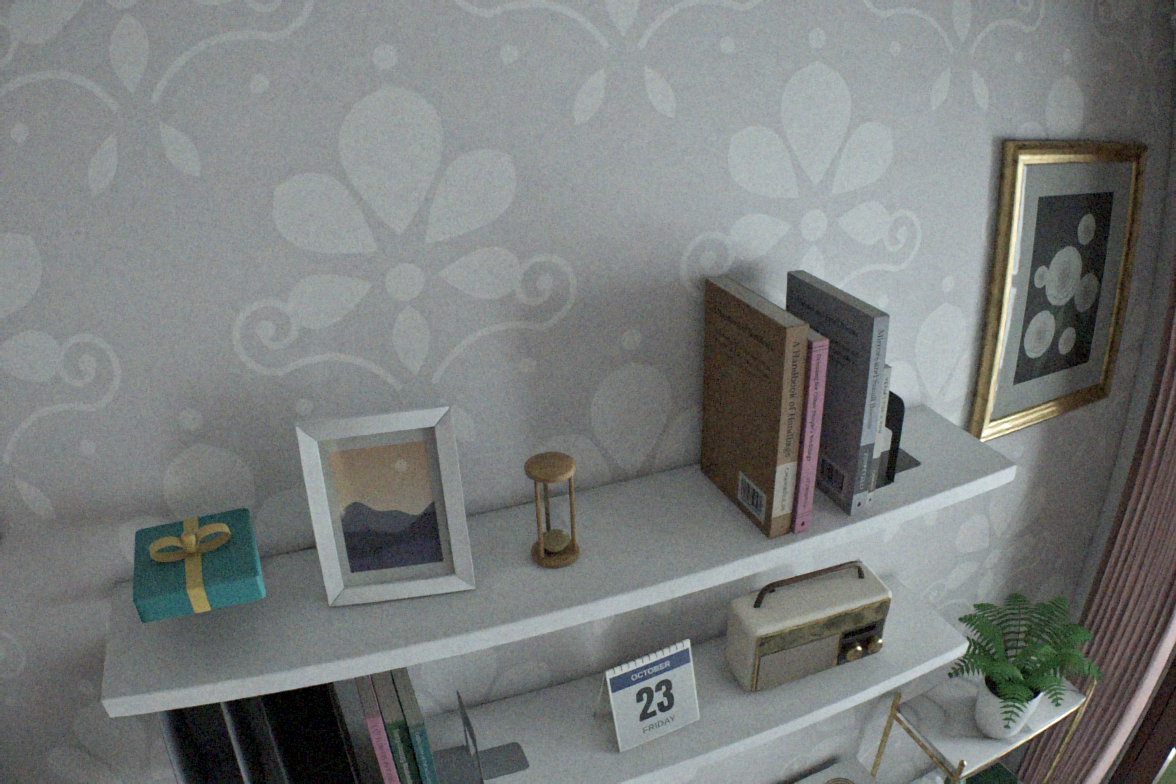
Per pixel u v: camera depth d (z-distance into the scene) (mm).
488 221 946
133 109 762
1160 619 1393
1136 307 1452
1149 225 1382
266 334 904
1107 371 1453
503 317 995
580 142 947
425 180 903
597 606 918
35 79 709
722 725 1149
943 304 1236
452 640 869
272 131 825
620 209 995
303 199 864
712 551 987
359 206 889
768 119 1016
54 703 967
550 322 1019
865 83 1043
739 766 1511
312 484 881
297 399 944
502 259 968
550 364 1040
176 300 853
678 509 1072
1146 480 1421
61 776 1012
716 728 1144
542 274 992
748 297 980
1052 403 1410
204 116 793
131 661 812
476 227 943
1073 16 1129
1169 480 1367
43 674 946
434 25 841
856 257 1141
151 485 916
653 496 1103
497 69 883
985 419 1347
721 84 977
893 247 1159
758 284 1101
